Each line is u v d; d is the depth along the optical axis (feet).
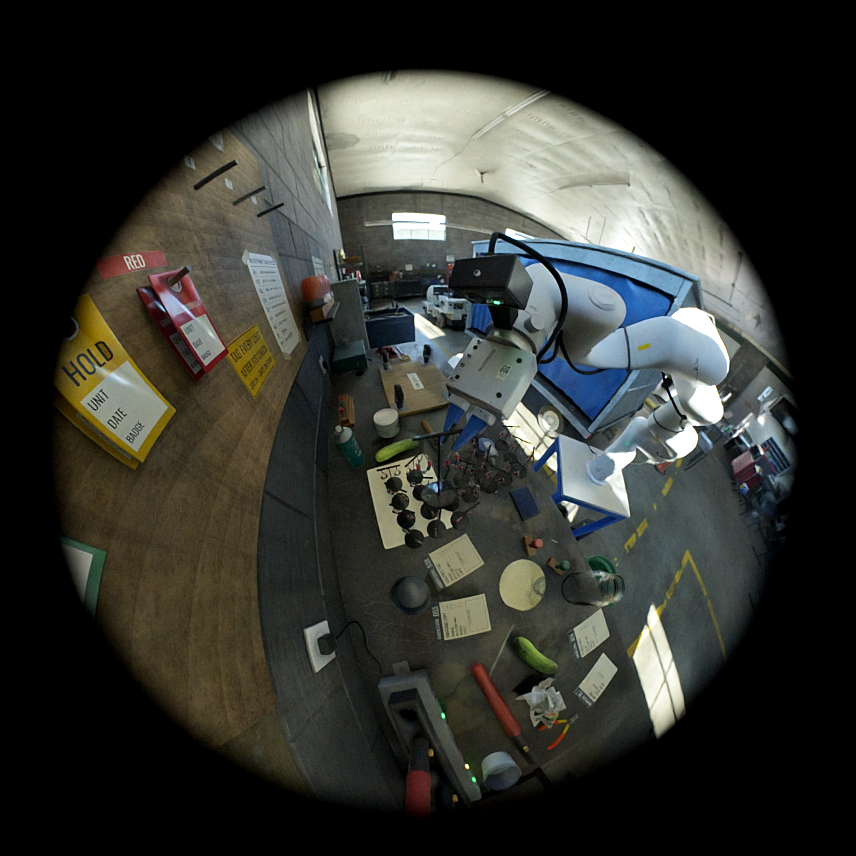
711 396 0.335
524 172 5.522
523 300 0.401
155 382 0.239
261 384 0.933
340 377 3.317
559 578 1.259
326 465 2.085
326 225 4.215
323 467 1.970
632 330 0.517
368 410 2.703
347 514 1.737
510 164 4.921
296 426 1.513
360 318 3.855
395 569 1.425
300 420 1.625
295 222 1.413
